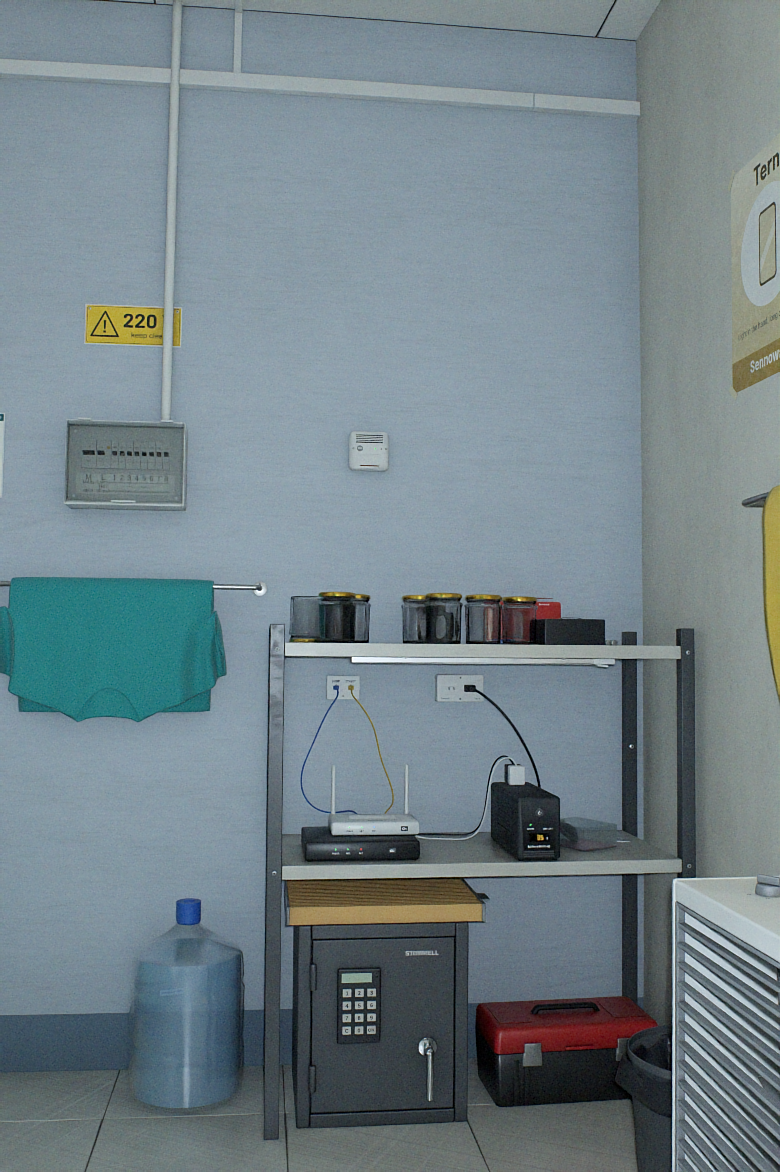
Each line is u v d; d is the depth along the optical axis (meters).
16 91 2.752
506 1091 2.434
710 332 2.444
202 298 2.776
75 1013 2.629
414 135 2.870
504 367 2.860
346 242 2.830
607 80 2.946
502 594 2.821
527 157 2.904
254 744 2.722
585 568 2.852
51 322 2.727
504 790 2.513
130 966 2.652
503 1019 2.502
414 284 2.845
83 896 2.649
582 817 2.809
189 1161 2.157
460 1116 2.355
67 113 2.764
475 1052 2.739
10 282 2.721
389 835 2.440
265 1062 2.267
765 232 2.173
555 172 2.911
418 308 2.842
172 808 2.688
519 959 2.767
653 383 2.805
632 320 2.910
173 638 2.620
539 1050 2.442
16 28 2.762
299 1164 2.151
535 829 2.377
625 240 2.922
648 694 2.808
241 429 2.767
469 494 2.827
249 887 2.698
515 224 2.888
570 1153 2.207
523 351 2.869
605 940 2.796
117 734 2.683
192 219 2.786
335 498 2.785
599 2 2.787
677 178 2.651
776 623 1.917
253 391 2.777
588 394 2.883
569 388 2.877
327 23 2.862
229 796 2.706
